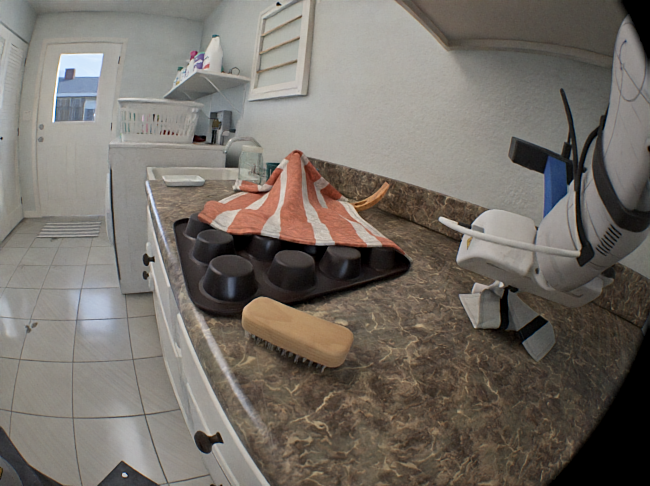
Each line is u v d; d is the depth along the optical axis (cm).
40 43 169.3
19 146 189.6
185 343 28.0
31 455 23.2
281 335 17.7
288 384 15.8
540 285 11.7
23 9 118.3
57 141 215.9
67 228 212.5
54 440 36.8
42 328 90.0
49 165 216.8
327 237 38.3
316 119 99.4
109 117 241.9
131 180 130.0
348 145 85.3
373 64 72.2
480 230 17.2
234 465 16.3
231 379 15.9
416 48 57.3
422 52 55.9
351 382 15.9
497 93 39.0
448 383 13.8
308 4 92.5
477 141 45.9
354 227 43.4
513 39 29.8
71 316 108.9
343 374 16.8
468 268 20.5
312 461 9.1
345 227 43.2
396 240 48.4
